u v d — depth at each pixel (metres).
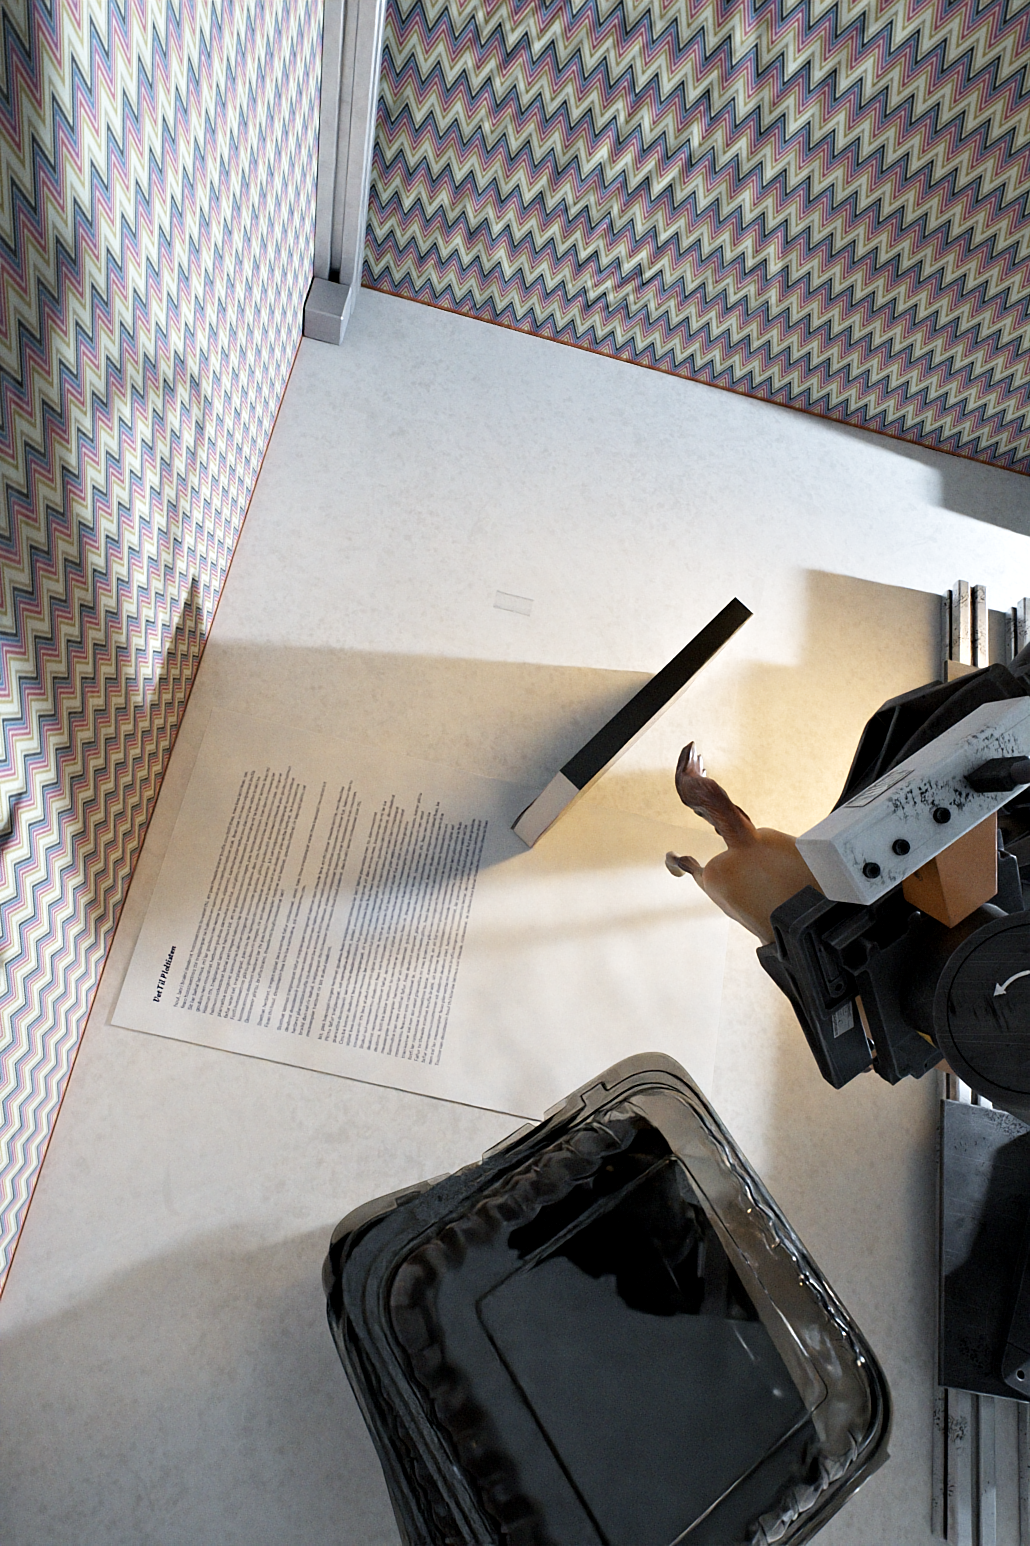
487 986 0.810
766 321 0.981
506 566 0.946
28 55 0.334
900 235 0.878
